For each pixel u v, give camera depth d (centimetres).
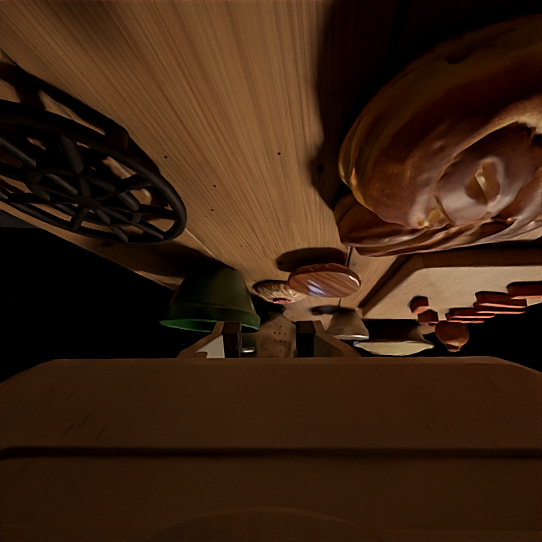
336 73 10.9
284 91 11.8
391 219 13.2
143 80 11.7
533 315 183.3
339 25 9.4
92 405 7.5
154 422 6.9
